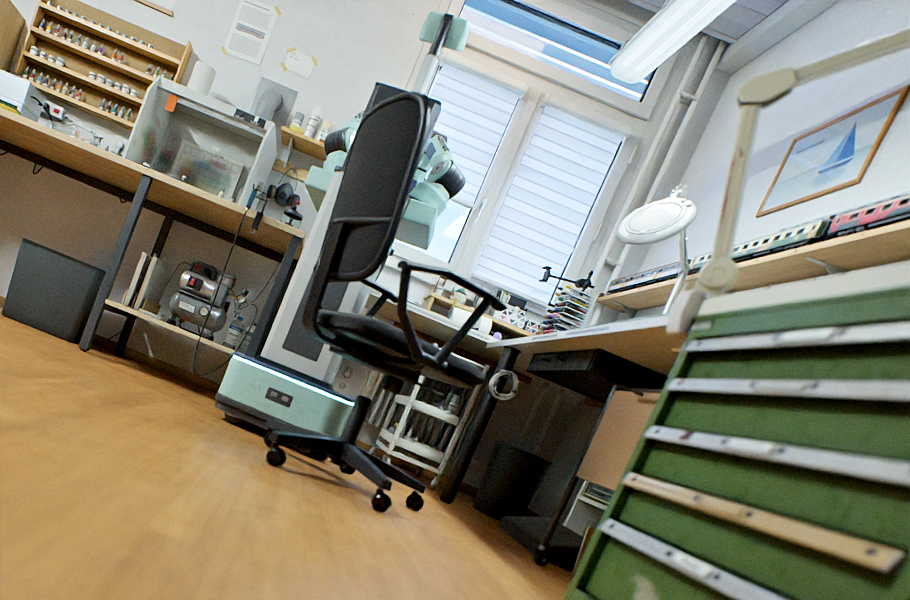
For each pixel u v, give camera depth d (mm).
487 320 2996
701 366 1207
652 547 1097
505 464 2684
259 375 2216
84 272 2825
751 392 1010
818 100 2423
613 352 1870
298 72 3185
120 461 1102
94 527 744
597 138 3161
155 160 3116
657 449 1237
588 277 3117
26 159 3182
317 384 2205
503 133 3209
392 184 1586
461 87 3146
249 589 748
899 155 1946
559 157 3167
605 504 2281
